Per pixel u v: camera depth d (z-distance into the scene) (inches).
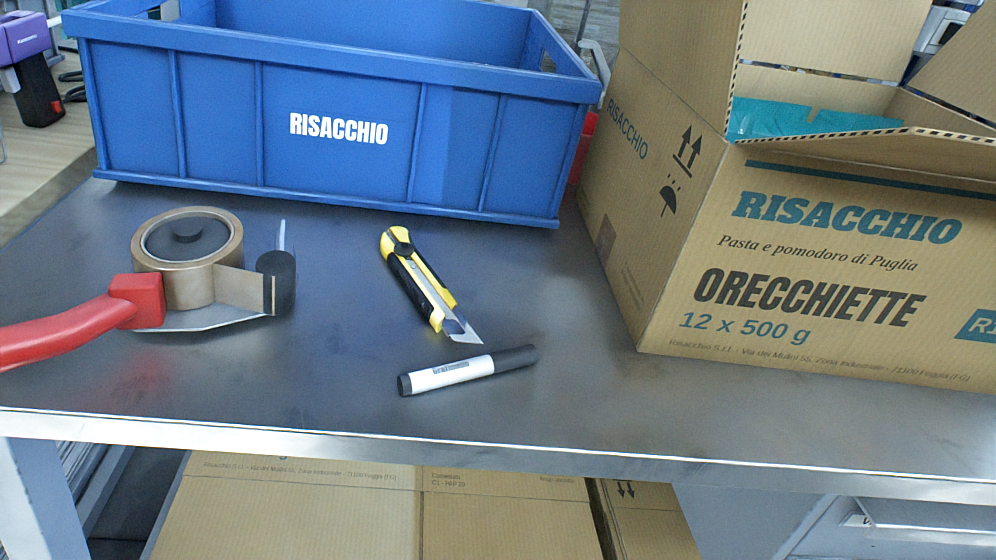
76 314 15.74
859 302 19.03
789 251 18.04
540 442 16.39
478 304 21.51
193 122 23.82
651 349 20.30
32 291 18.77
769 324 19.60
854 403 19.69
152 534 34.82
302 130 24.09
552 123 24.18
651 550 32.99
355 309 20.27
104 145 24.17
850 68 27.13
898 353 20.17
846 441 18.10
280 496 32.29
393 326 19.78
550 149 24.80
